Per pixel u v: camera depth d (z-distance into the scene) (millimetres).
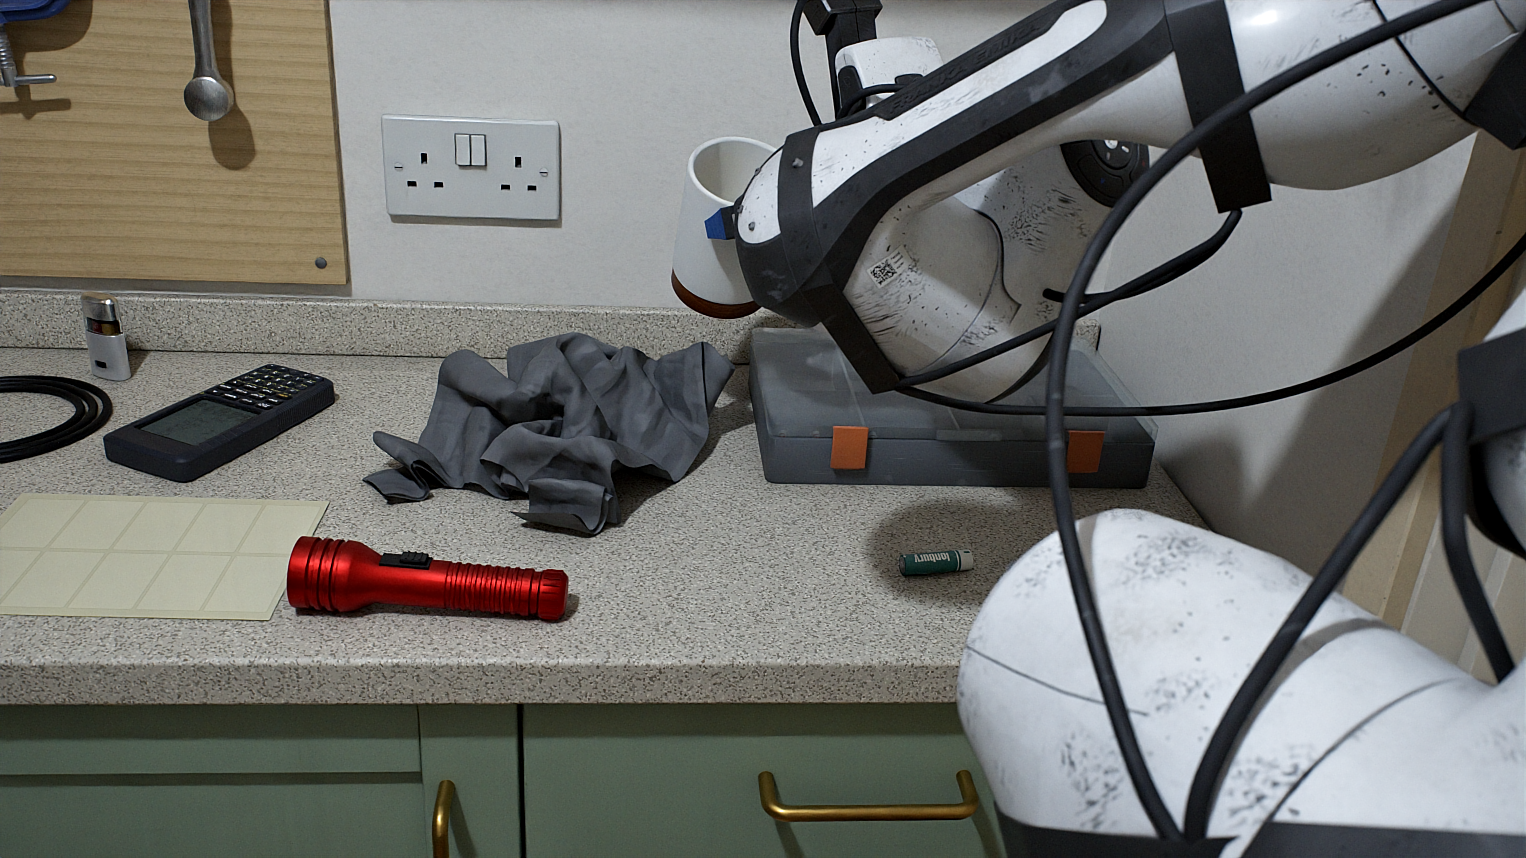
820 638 815
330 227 1120
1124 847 323
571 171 1129
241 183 1098
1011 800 369
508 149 1108
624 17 1078
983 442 995
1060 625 357
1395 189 752
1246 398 689
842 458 982
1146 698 328
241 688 769
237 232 1116
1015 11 1101
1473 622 300
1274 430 889
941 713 838
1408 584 726
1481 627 299
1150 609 343
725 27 1088
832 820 819
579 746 826
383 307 1150
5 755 795
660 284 1179
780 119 1124
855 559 903
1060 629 356
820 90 1116
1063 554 348
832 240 614
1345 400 801
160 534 877
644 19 1080
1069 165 642
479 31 1073
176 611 799
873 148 609
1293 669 315
